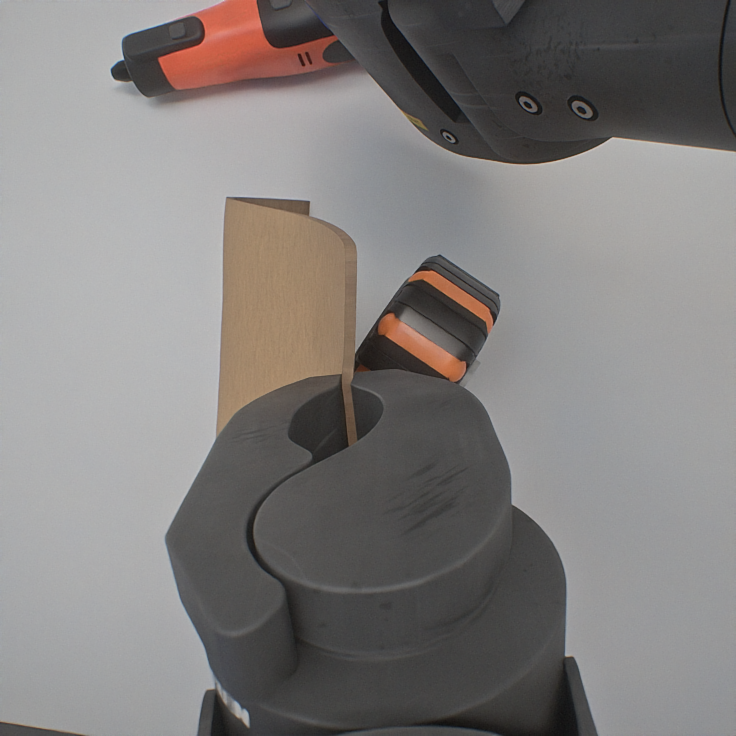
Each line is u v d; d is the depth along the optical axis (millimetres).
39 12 344
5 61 345
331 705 84
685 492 343
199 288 346
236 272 279
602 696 347
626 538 345
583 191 340
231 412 298
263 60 313
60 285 348
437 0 134
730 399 342
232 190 344
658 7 110
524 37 139
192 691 352
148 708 353
